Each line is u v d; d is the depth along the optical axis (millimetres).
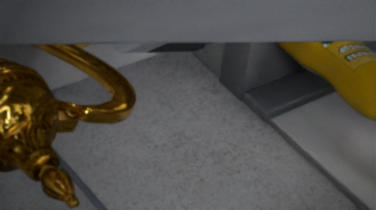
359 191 839
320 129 899
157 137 868
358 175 856
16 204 777
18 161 434
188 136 876
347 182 846
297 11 84
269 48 901
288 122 900
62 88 903
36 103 440
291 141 885
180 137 873
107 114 504
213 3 76
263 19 85
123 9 74
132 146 853
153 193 811
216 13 80
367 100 817
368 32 100
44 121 444
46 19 74
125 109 519
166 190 816
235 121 903
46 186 422
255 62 900
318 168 865
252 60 895
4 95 432
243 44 887
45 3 69
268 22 87
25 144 433
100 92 907
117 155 841
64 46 554
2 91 433
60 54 551
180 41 90
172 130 879
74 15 74
